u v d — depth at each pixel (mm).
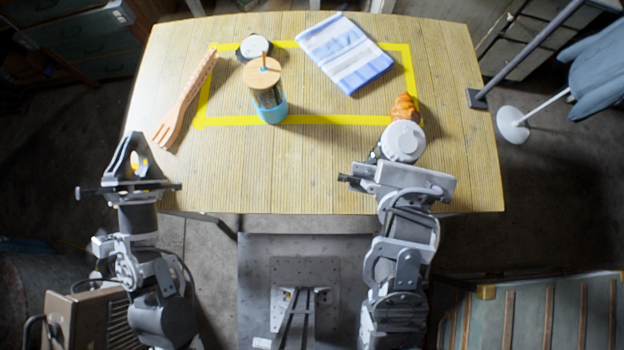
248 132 650
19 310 685
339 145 640
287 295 826
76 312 577
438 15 1011
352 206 611
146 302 330
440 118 654
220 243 1340
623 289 765
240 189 621
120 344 778
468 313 859
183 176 629
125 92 1539
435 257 1313
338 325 811
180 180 627
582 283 775
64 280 947
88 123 1500
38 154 1464
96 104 1528
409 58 692
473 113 658
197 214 1083
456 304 959
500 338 756
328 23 693
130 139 327
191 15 1591
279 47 701
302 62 690
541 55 1120
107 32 1034
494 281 877
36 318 520
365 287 845
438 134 645
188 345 343
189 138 649
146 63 703
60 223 1362
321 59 673
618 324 735
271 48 672
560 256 1289
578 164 1409
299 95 669
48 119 1520
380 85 674
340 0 1617
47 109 1538
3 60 1308
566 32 925
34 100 1562
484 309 781
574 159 1416
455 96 668
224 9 1374
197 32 721
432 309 1181
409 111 600
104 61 1281
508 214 1351
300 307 570
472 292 868
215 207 613
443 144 639
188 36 719
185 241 1343
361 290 844
